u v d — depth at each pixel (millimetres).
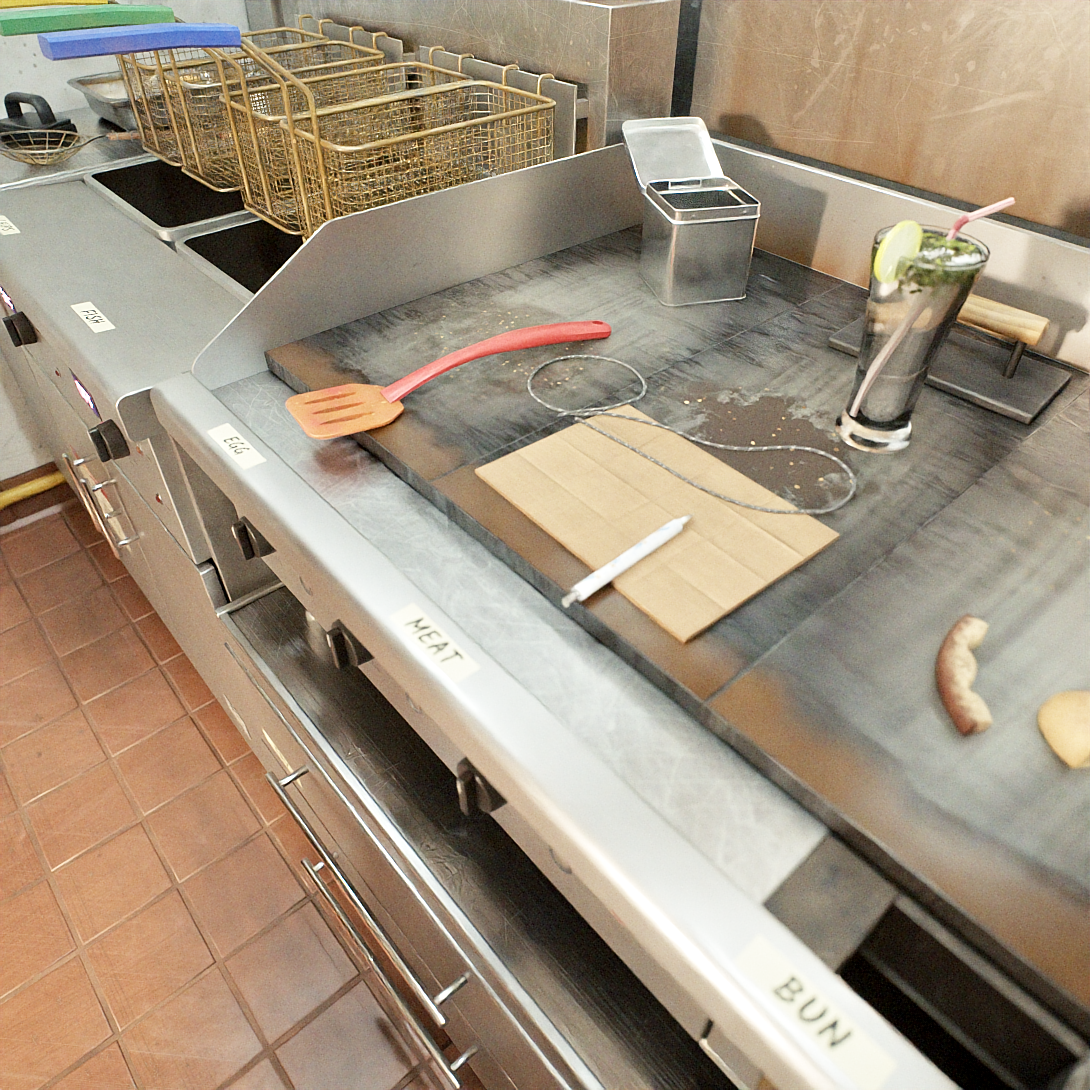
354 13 1300
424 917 769
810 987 366
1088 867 413
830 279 963
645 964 553
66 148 1301
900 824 432
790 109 988
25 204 1207
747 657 520
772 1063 362
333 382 776
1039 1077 393
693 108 1093
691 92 1084
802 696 497
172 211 1425
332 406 725
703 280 889
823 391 768
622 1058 623
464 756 657
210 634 1113
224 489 696
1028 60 777
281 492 641
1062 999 370
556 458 676
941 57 835
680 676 508
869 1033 352
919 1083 337
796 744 470
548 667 540
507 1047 743
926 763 461
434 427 719
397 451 690
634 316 885
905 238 573
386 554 624
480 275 960
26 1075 1119
